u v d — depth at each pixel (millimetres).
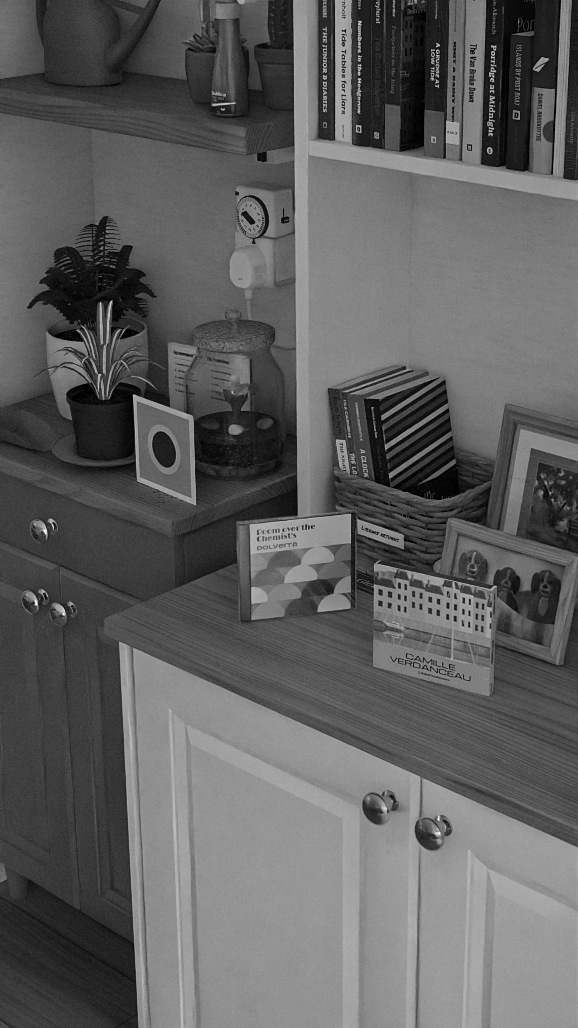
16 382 2682
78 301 2496
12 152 2569
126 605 2366
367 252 2232
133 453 2425
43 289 2675
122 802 2504
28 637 2559
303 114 2094
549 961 1766
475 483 2299
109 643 2420
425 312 2305
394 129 2024
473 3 1901
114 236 2695
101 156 2664
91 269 2484
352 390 2223
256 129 2151
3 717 2659
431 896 1859
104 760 2517
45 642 2524
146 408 2296
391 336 2309
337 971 2004
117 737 2468
